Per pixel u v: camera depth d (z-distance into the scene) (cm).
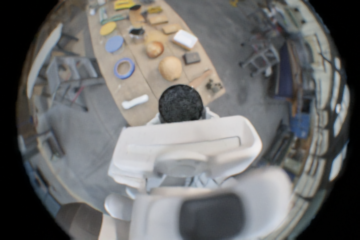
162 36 42.3
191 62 46.3
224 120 12.5
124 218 15.1
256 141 8.0
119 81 40.1
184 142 10.6
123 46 35.5
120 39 31.4
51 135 56.7
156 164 8.8
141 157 9.4
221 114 155.9
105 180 111.2
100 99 101.2
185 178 154.0
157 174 10.0
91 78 64.0
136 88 43.3
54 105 63.3
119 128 114.4
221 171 8.2
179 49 46.1
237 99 163.1
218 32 136.3
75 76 47.0
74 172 85.2
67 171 76.2
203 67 51.3
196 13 118.8
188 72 49.3
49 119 57.0
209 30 131.0
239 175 85.6
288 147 171.4
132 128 13.9
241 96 165.6
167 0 98.0
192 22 120.6
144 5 33.4
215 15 129.4
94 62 80.0
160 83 46.2
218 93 56.0
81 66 80.4
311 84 253.0
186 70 48.9
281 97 112.2
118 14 28.8
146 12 34.3
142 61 42.0
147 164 8.7
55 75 23.1
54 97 26.2
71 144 85.6
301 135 230.8
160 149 10.5
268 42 86.3
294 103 74.2
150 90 45.4
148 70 43.6
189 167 8.6
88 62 65.7
